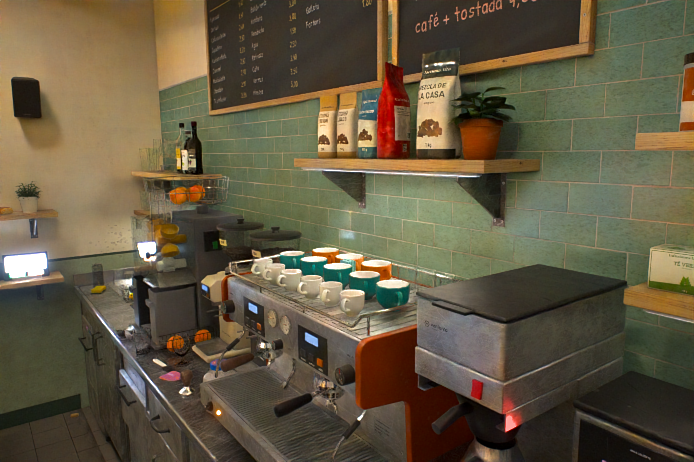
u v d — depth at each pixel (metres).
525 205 1.349
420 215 1.670
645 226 1.112
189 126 3.305
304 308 1.304
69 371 3.609
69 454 3.117
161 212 3.538
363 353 1.100
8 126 3.235
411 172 1.384
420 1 1.554
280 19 2.226
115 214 3.669
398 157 1.511
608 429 0.874
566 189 1.251
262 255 1.983
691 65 0.884
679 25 1.023
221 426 1.713
